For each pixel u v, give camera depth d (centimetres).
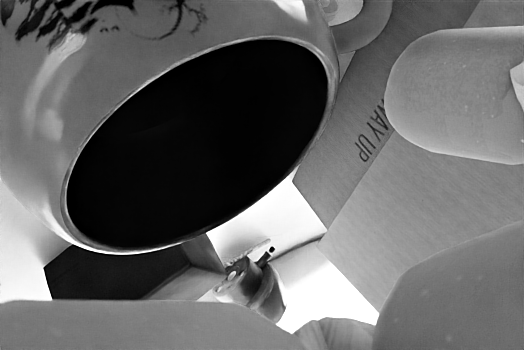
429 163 20.6
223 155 18.5
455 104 6.4
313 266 45.9
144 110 18.4
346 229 26.6
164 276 21.2
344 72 26.1
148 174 18.0
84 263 23.2
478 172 18.9
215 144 18.9
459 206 20.2
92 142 17.3
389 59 22.9
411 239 23.1
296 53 16.2
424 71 6.8
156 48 9.1
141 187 17.5
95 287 22.4
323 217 31.1
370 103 24.8
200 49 9.4
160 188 17.7
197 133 19.2
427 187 21.2
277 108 17.6
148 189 17.5
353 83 25.5
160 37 9.1
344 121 26.9
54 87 9.3
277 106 17.6
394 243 24.1
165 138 19.0
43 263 24.0
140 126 18.5
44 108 9.4
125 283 21.8
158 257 21.7
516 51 5.9
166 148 18.9
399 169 22.1
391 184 22.8
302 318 41.6
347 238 26.8
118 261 22.5
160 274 21.3
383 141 24.7
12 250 21.7
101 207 15.6
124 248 13.8
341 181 28.5
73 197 15.0
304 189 32.2
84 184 16.1
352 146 26.8
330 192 29.7
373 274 26.2
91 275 22.7
